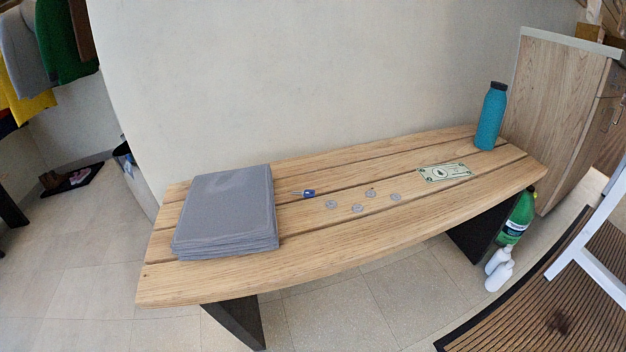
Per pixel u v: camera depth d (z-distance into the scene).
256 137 0.610
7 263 0.621
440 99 0.721
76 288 0.635
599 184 0.941
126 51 0.384
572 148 0.558
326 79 0.579
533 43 0.609
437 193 0.460
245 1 0.420
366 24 0.523
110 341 0.491
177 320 0.619
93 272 0.728
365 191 0.485
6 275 0.557
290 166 0.585
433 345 0.521
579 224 0.730
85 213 1.079
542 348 0.382
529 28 0.599
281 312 0.670
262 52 0.496
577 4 0.636
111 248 0.864
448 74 0.674
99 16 0.312
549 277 0.559
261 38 0.477
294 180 0.534
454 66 0.663
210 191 0.445
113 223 1.016
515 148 0.598
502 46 0.669
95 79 1.343
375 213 0.444
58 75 0.813
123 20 0.343
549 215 0.845
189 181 0.555
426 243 0.858
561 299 0.485
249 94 0.542
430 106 0.725
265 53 0.499
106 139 1.639
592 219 0.401
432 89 0.689
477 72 0.704
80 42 0.800
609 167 1.078
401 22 0.540
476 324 0.537
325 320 0.641
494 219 0.621
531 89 0.693
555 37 0.503
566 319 0.418
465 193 0.450
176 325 0.602
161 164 0.560
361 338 0.580
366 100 0.645
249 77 0.519
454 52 0.633
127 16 0.343
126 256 0.835
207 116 0.537
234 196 0.428
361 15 0.506
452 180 0.492
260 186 0.450
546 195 0.707
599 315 0.364
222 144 0.590
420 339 0.547
